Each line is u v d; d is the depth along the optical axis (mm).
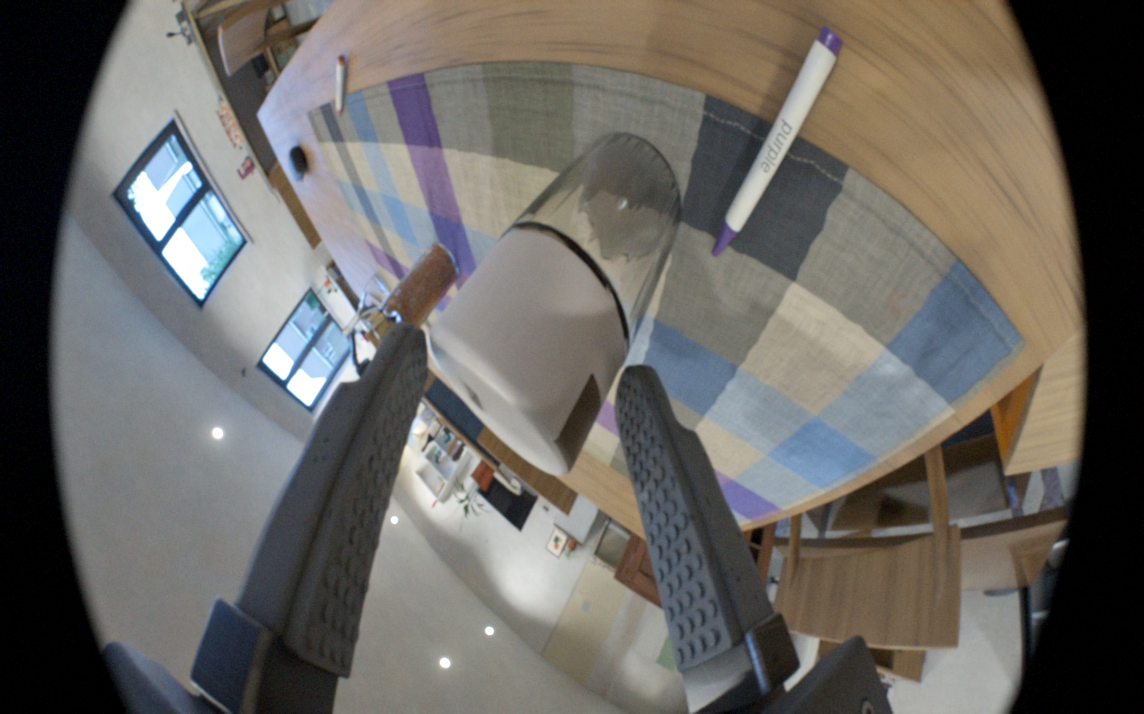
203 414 1128
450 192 214
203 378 1311
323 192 477
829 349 107
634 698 3331
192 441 877
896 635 153
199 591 443
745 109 76
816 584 370
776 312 119
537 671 3135
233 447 1375
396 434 59
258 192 1596
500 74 120
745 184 89
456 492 5118
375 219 364
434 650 2070
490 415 84
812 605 353
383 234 383
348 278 1087
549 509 4958
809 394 131
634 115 103
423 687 1515
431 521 4842
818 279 93
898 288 65
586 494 728
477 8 97
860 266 75
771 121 72
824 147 64
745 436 193
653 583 1400
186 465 731
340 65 155
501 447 1017
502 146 154
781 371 137
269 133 519
